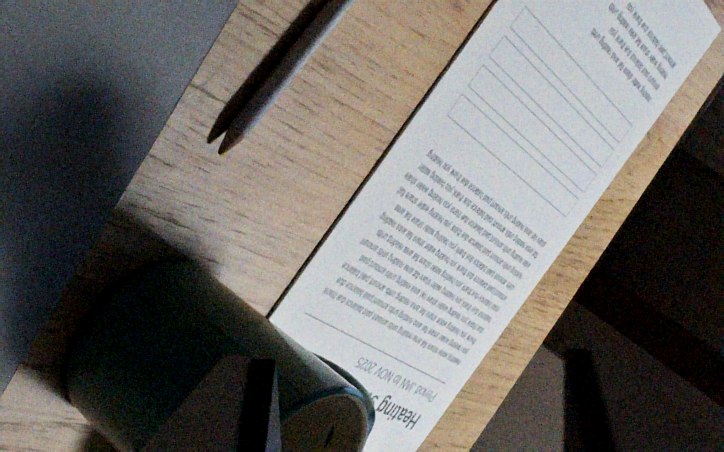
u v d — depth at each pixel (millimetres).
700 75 945
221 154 661
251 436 121
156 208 659
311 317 782
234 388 126
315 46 662
